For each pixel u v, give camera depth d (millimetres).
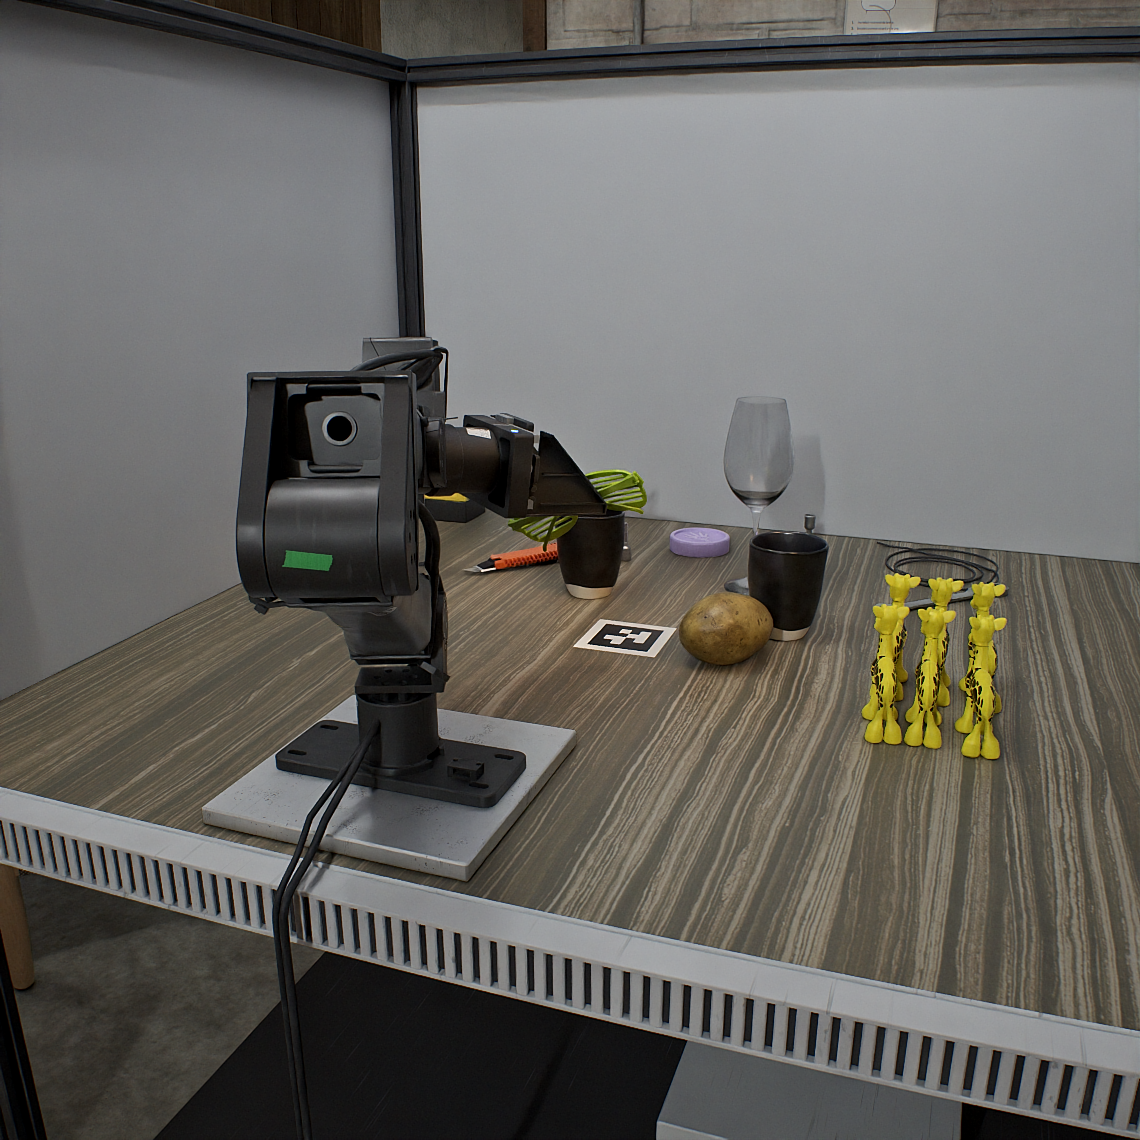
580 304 1567
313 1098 1313
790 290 1461
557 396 1618
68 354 1037
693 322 1518
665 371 1552
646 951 658
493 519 1622
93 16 1013
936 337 1414
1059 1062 566
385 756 815
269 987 1851
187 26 1098
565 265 1558
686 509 1599
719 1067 1002
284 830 766
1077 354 1361
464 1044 1406
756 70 1397
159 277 1145
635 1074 1354
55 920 2023
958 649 1120
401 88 1535
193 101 1163
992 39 1269
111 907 2067
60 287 1018
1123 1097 560
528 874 733
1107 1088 562
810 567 1108
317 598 596
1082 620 1200
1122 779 851
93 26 1017
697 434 1561
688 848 764
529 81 1501
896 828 786
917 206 1377
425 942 699
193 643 1142
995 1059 583
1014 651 1114
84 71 1014
